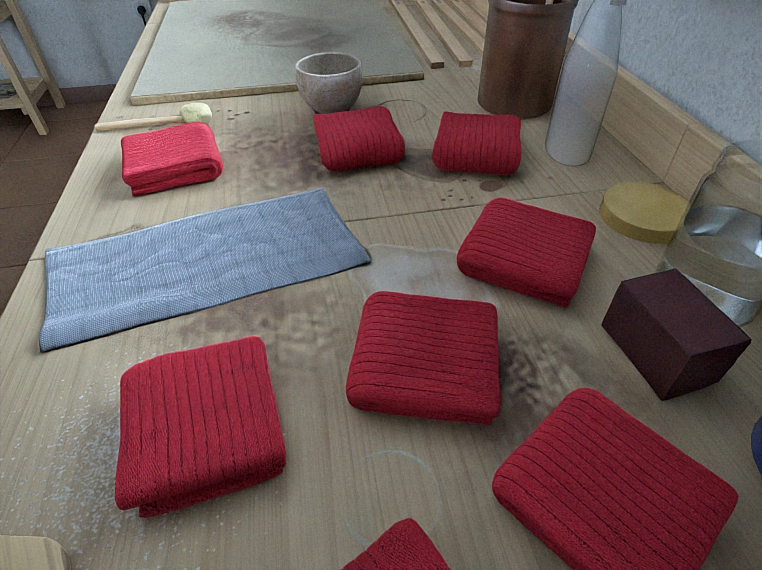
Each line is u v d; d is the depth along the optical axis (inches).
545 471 11.02
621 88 23.91
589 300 16.87
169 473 11.35
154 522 11.81
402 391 12.79
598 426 11.88
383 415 13.80
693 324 13.31
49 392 14.49
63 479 12.60
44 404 14.20
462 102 28.20
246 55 32.57
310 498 12.17
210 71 30.67
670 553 9.98
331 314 16.57
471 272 17.13
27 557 11.04
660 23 22.32
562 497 10.61
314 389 14.44
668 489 10.96
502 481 11.15
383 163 22.99
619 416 12.11
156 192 21.99
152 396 12.59
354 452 13.02
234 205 21.19
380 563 9.94
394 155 22.64
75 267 18.25
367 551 10.20
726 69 19.27
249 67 31.06
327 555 11.24
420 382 12.87
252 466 11.68
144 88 28.93
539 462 11.14
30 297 17.34
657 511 10.57
